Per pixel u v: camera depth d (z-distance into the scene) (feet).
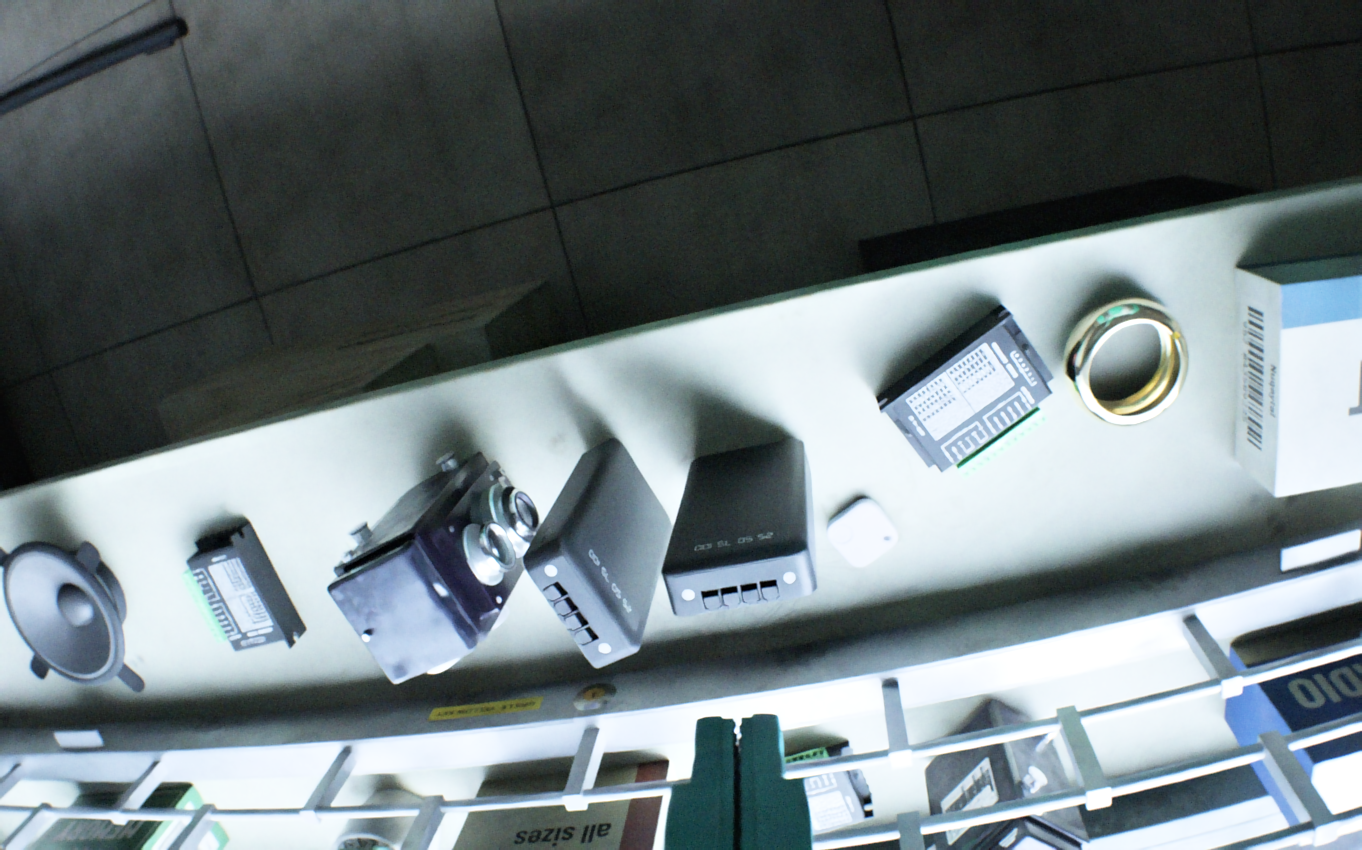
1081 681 1.973
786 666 1.942
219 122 3.693
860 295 1.753
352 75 3.568
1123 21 3.136
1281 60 3.079
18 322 4.158
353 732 2.102
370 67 3.549
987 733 1.606
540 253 3.727
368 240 3.795
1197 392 1.725
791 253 3.608
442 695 2.193
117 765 2.246
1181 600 1.725
